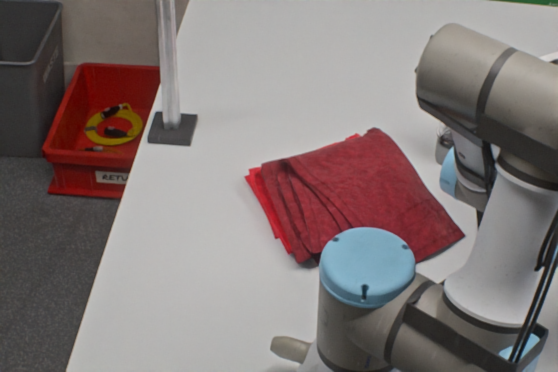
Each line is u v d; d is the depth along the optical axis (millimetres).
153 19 2735
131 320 1206
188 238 1307
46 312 2309
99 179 2560
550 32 1671
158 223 1327
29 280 2380
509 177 877
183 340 1185
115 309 1218
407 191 1296
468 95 881
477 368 927
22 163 2685
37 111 2595
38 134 2645
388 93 1537
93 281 2382
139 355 1168
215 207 1350
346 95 1531
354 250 1002
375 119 1491
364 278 975
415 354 958
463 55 884
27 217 2535
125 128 2787
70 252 2450
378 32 1657
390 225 1274
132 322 1204
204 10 1698
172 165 1410
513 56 874
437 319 940
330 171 1311
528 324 880
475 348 917
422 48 1626
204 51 1610
